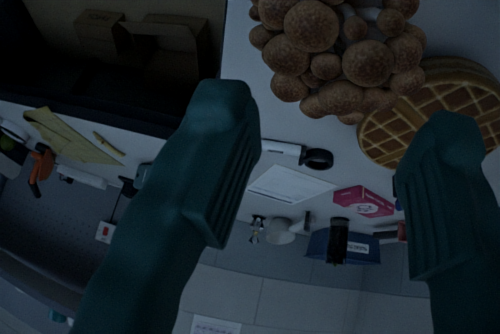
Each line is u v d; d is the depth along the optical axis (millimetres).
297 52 102
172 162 55
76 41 1049
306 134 322
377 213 492
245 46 205
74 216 906
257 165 454
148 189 52
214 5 811
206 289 922
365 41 83
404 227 594
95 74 1205
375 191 447
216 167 51
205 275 943
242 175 65
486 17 101
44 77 1141
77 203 929
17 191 872
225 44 207
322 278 1015
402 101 174
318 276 1015
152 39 995
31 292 549
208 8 828
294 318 930
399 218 577
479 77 122
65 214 899
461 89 136
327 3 82
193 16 874
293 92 131
